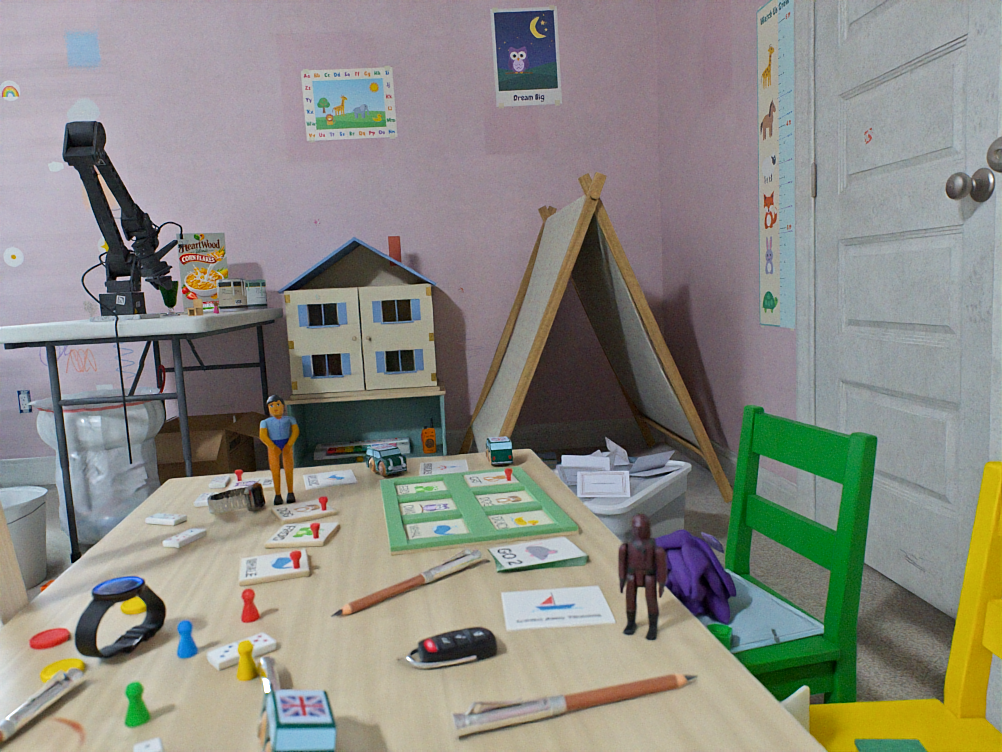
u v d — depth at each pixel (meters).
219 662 0.576
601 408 3.607
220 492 1.117
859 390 1.974
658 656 0.565
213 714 0.517
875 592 1.828
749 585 1.168
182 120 3.299
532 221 3.478
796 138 2.170
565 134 3.447
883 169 1.808
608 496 1.823
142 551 0.867
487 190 3.445
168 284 2.497
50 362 2.262
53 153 3.269
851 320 1.983
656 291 3.565
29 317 3.337
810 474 2.222
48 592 0.756
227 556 0.835
